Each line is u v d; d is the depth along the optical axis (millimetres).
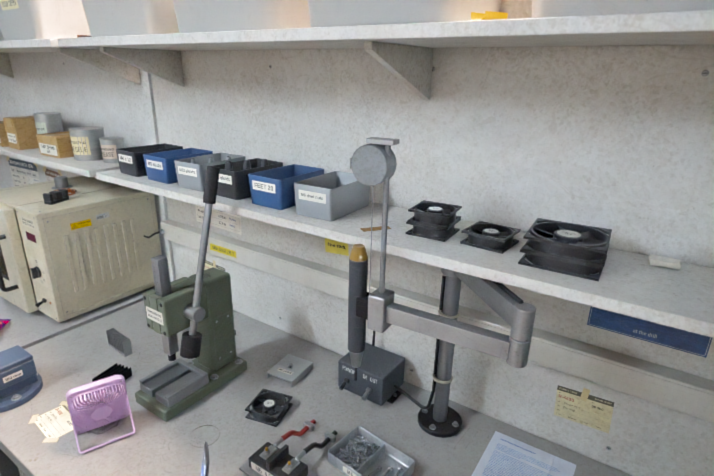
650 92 754
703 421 841
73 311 1456
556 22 569
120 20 1096
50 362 1264
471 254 807
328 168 1168
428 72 938
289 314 1402
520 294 972
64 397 1132
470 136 941
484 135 925
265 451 930
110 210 1487
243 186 1111
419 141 1008
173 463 949
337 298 1272
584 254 719
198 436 1020
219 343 1176
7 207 1386
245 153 1322
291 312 1394
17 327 1429
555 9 594
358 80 1052
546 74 833
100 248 1483
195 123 1409
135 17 1062
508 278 736
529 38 641
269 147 1263
